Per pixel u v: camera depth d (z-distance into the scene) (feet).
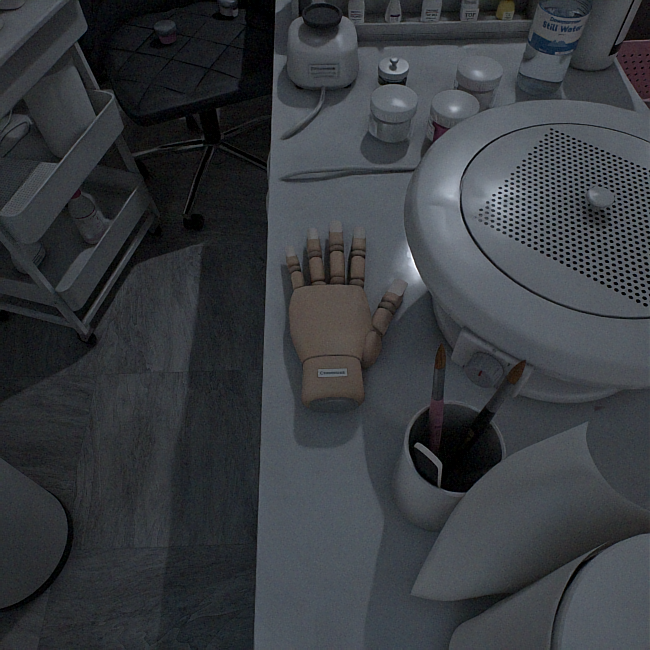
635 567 0.788
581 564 0.849
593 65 2.638
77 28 3.601
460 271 1.397
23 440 4.293
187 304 4.995
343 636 1.374
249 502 4.026
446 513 1.351
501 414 1.698
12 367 4.647
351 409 1.663
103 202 4.996
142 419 4.385
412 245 1.500
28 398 4.489
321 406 1.638
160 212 5.624
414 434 1.451
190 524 3.943
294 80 2.562
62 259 4.632
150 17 4.910
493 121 1.722
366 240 2.088
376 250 2.061
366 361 1.720
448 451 1.595
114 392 4.516
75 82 3.801
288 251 1.982
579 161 1.617
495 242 1.447
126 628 3.587
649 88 4.038
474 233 1.464
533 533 1.069
